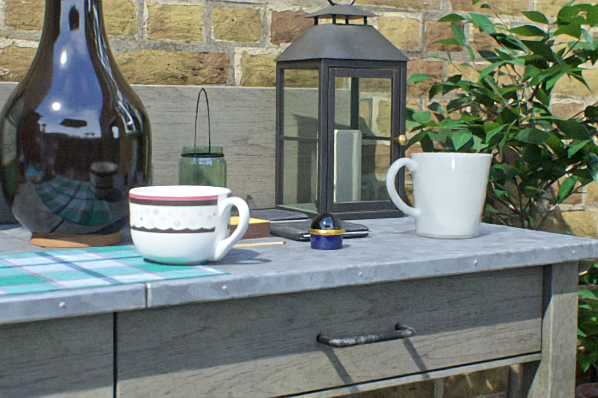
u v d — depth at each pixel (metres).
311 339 1.116
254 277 1.031
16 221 1.441
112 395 0.993
